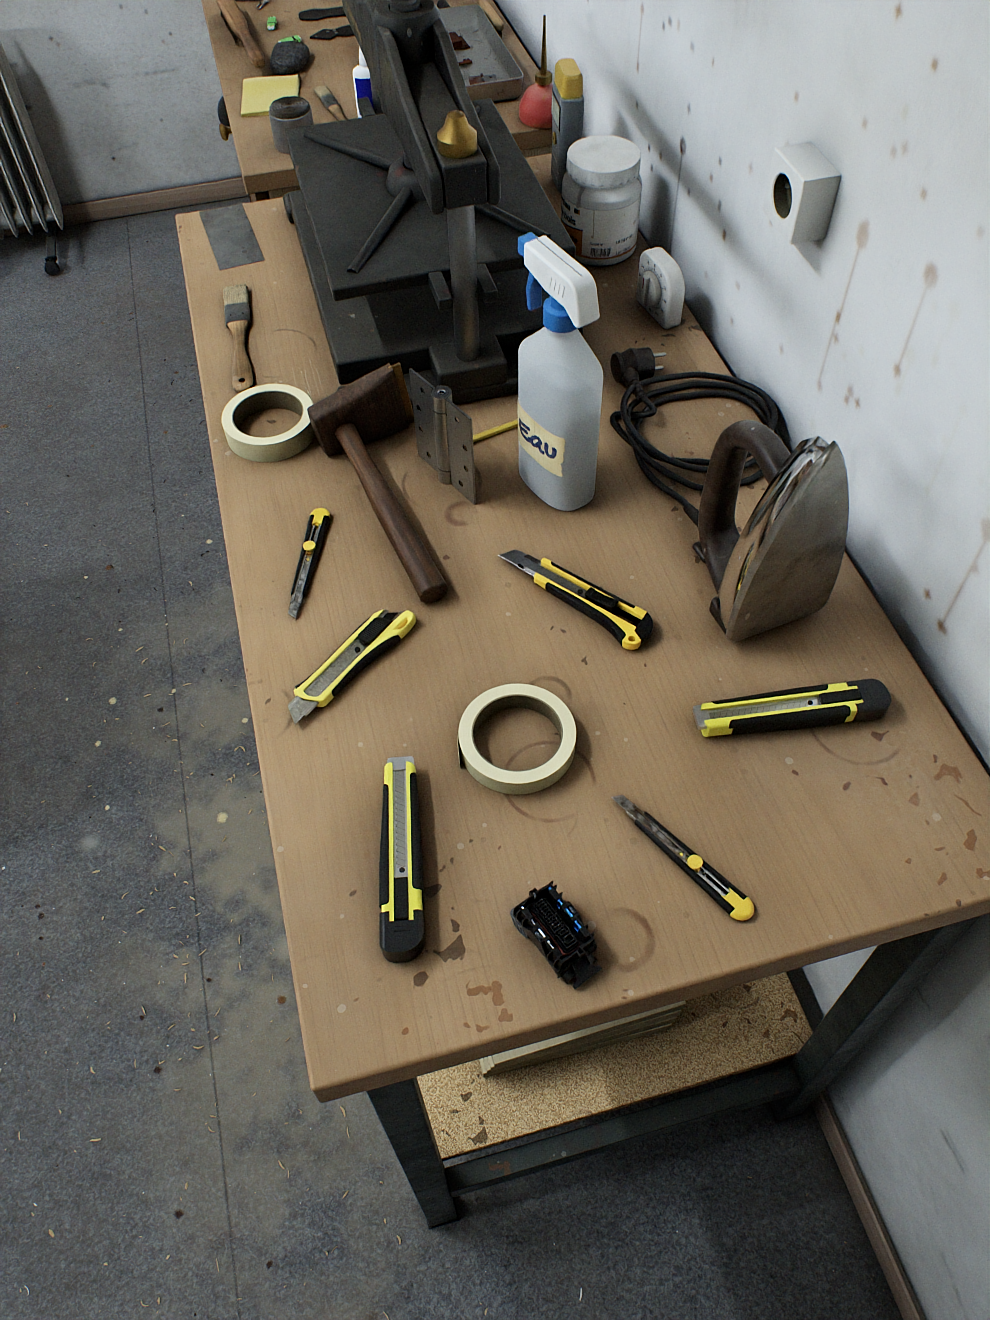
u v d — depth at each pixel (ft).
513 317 3.909
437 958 2.601
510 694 3.001
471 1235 4.682
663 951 2.599
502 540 3.449
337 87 5.336
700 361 3.985
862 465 3.297
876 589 3.385
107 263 9.401
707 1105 4.438
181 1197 4.800
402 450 3.723
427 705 3.060
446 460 3.524
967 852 2.739
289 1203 4.777
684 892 2.691
